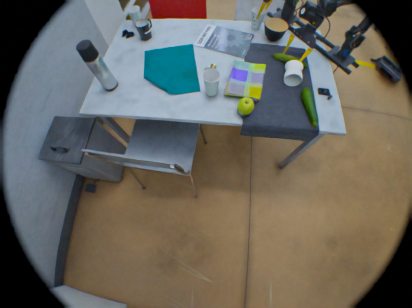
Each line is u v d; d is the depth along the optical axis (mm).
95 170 1145
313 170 1486
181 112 841
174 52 977
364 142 1565
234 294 1189
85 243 1316
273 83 885
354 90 1773
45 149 1015
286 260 1257
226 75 912
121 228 1357
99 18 1405
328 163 1504
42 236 1052
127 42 1025
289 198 1413
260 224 1351
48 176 1115
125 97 879
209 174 1493
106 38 1560
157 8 1201
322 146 1559
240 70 902
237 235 1329
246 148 1566
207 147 1577
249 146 1572
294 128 799
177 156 1075
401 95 1765
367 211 1352
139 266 1262
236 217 1373
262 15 938
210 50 978
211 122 828
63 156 996
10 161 818
